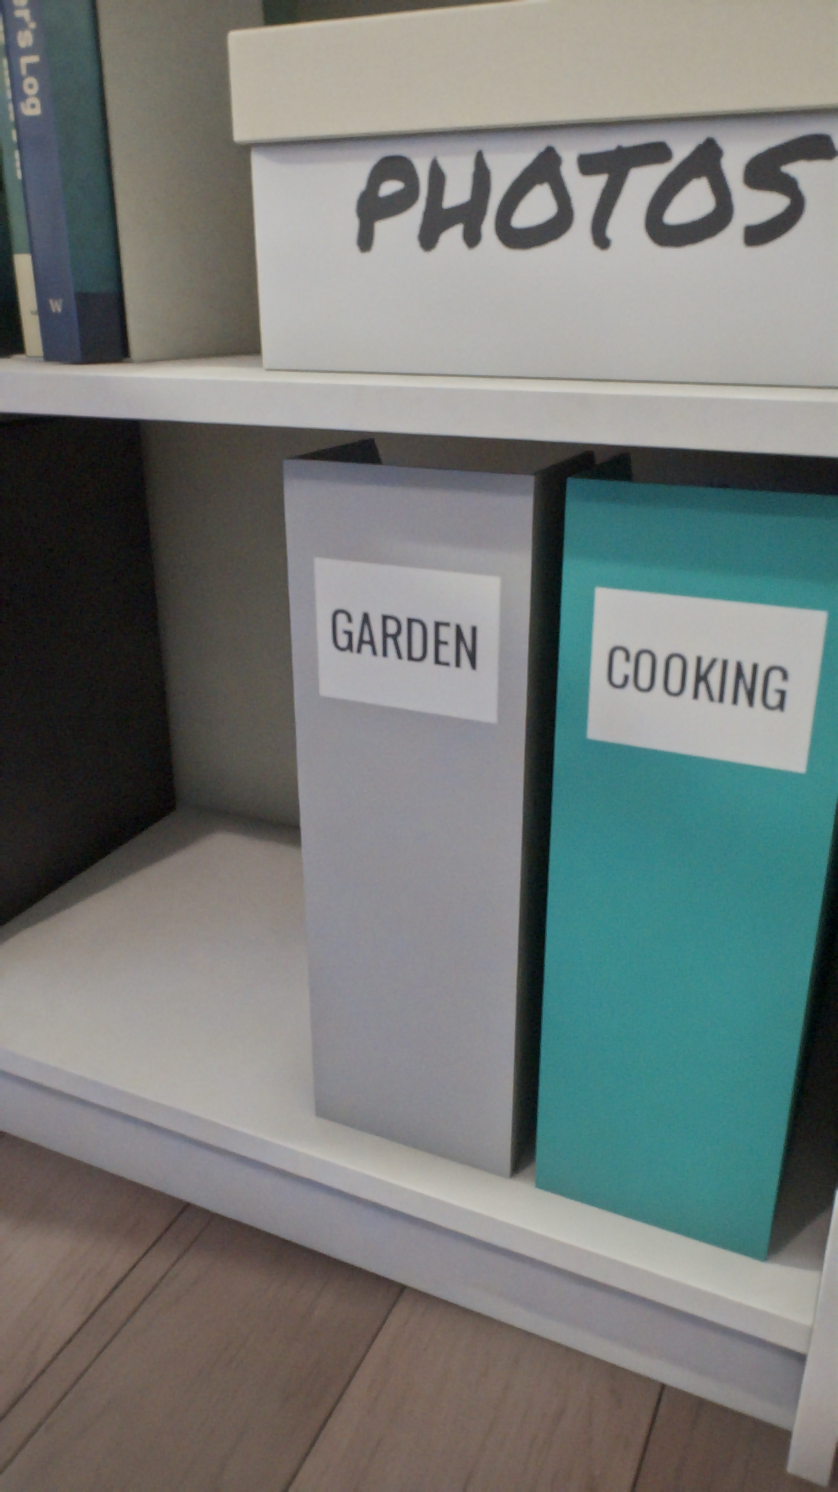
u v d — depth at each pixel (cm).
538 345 38.4
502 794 43.0
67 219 44.1
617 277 36.5
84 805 75.2
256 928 69.5
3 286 50.0
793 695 36.9
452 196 37.8
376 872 46.9
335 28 37.1
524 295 38.0
